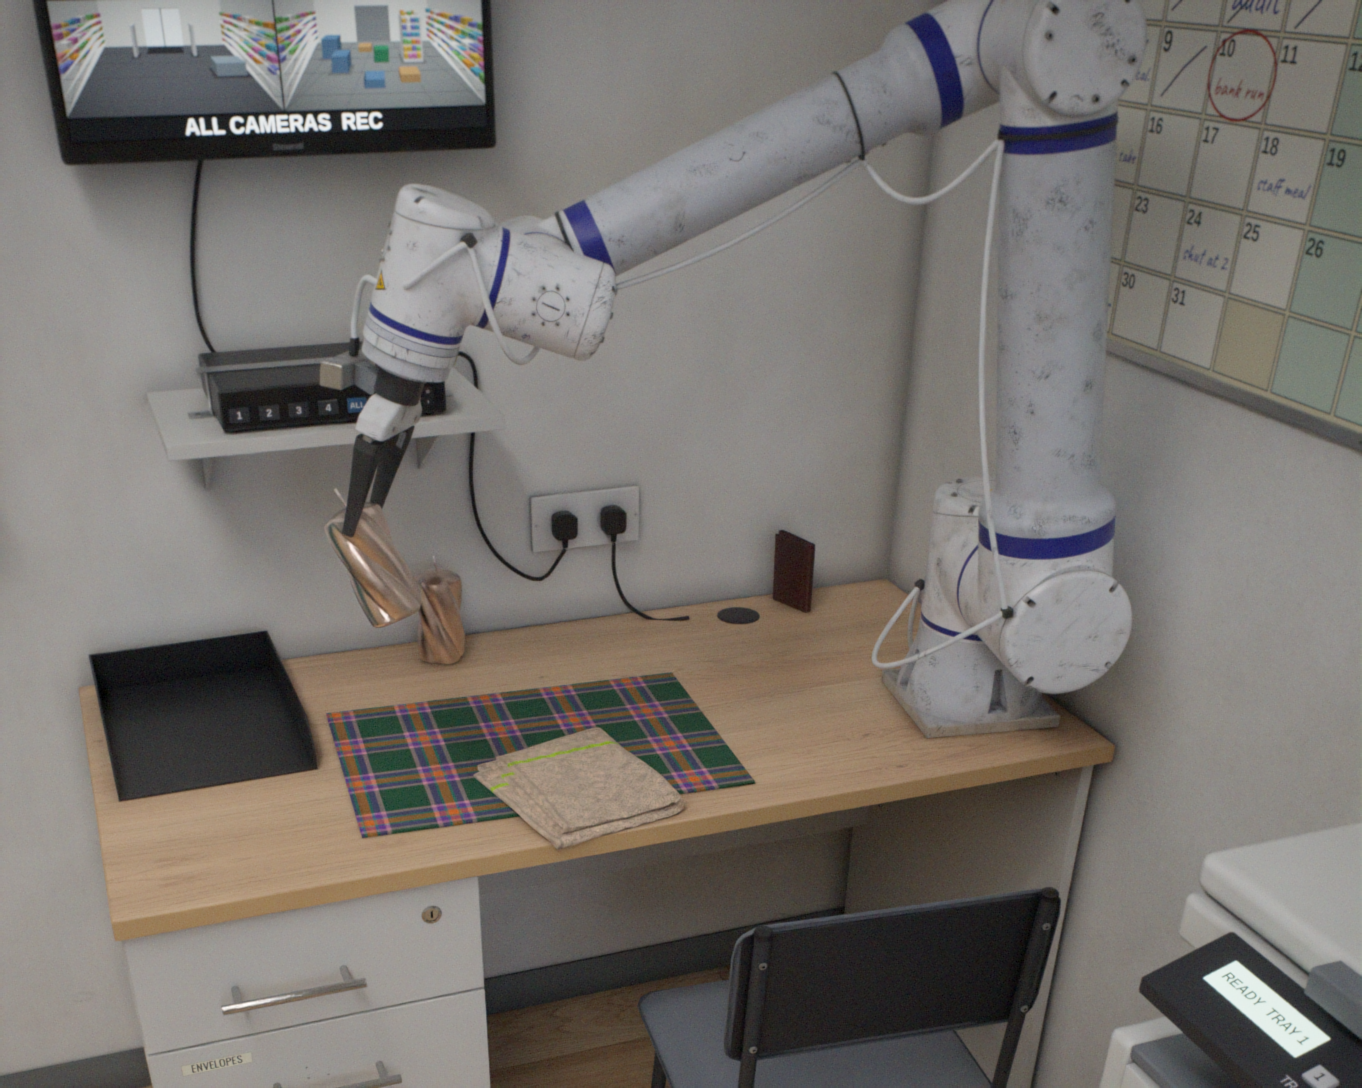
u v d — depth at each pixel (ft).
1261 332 5.456
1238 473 5.719
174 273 6.410
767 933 5.084
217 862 5.842
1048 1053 7.743
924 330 7.592
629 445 7.494
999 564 5.738
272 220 6.431
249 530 7.081
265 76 5.931
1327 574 5.396
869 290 7.495
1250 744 5.928
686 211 5.400
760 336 7.429
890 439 7.965
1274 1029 3.716
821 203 7.188
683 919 9.190
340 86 6.036
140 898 5.626
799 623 7.836
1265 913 3.893
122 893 5.655
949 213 7.198
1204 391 5.809
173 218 6.301
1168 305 5.883
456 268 4.968
